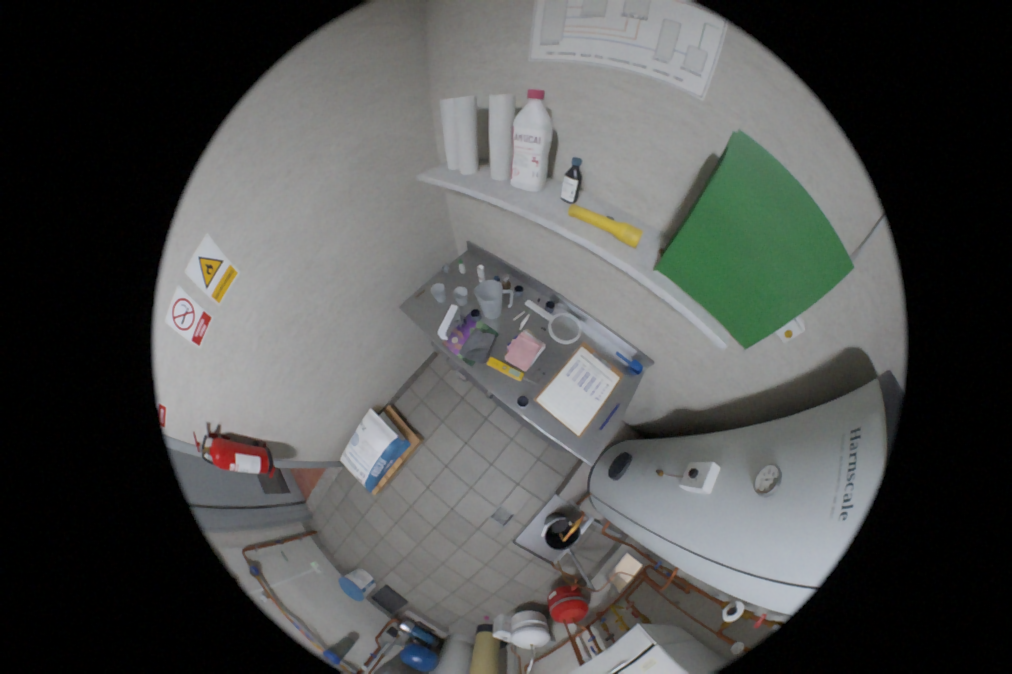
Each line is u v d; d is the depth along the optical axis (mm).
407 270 962
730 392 600
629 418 1410
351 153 352
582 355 865
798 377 310
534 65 217
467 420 1538
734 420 661
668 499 508
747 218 168
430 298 936
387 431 1174
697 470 433
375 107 277
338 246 554
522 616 664
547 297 972
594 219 384
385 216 661
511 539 1165
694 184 291
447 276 997
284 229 310
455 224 995
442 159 654
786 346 319
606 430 748
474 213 842
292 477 968
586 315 887
